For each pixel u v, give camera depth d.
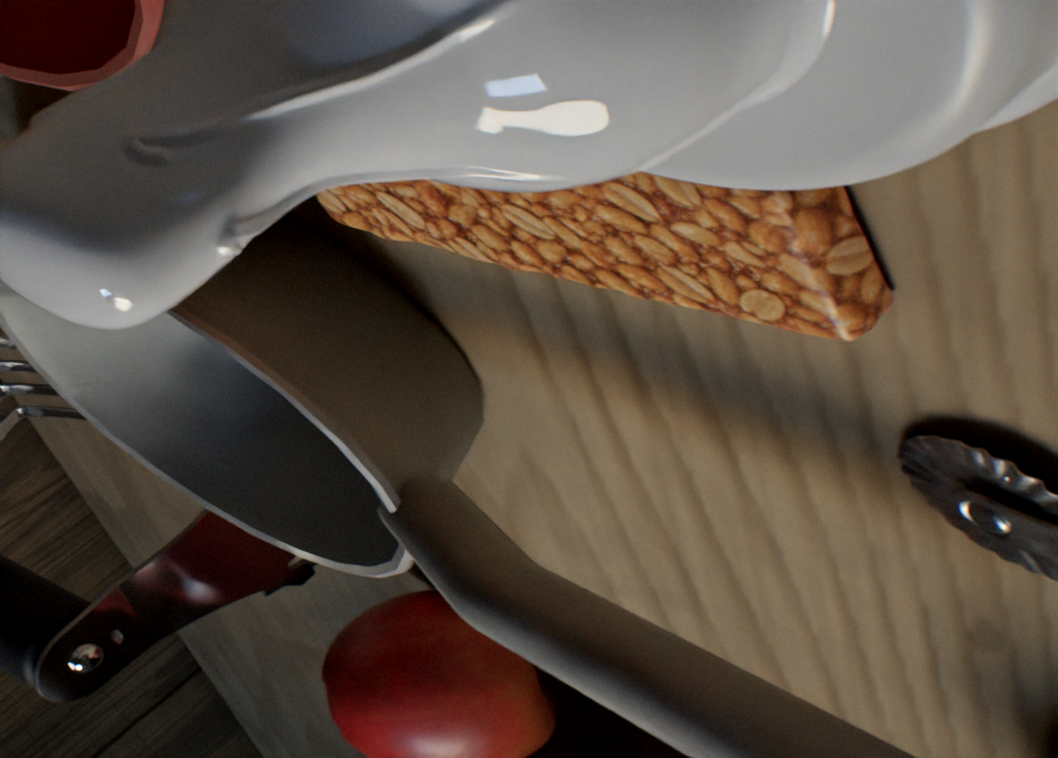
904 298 0.358
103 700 0.942
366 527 0.534
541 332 0.457
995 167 0.316
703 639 0.545
